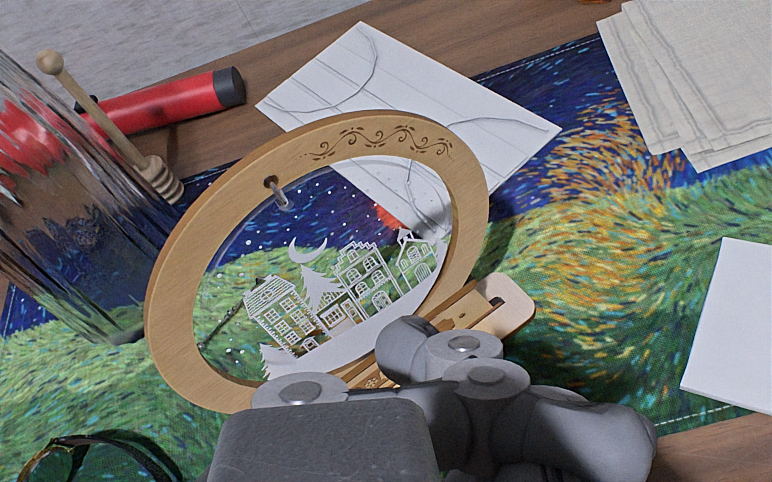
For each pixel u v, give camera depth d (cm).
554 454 9.5
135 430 32.4
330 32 45.6
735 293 26.7
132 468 31.3
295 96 42.4
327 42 45.1
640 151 32.3
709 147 30.9
